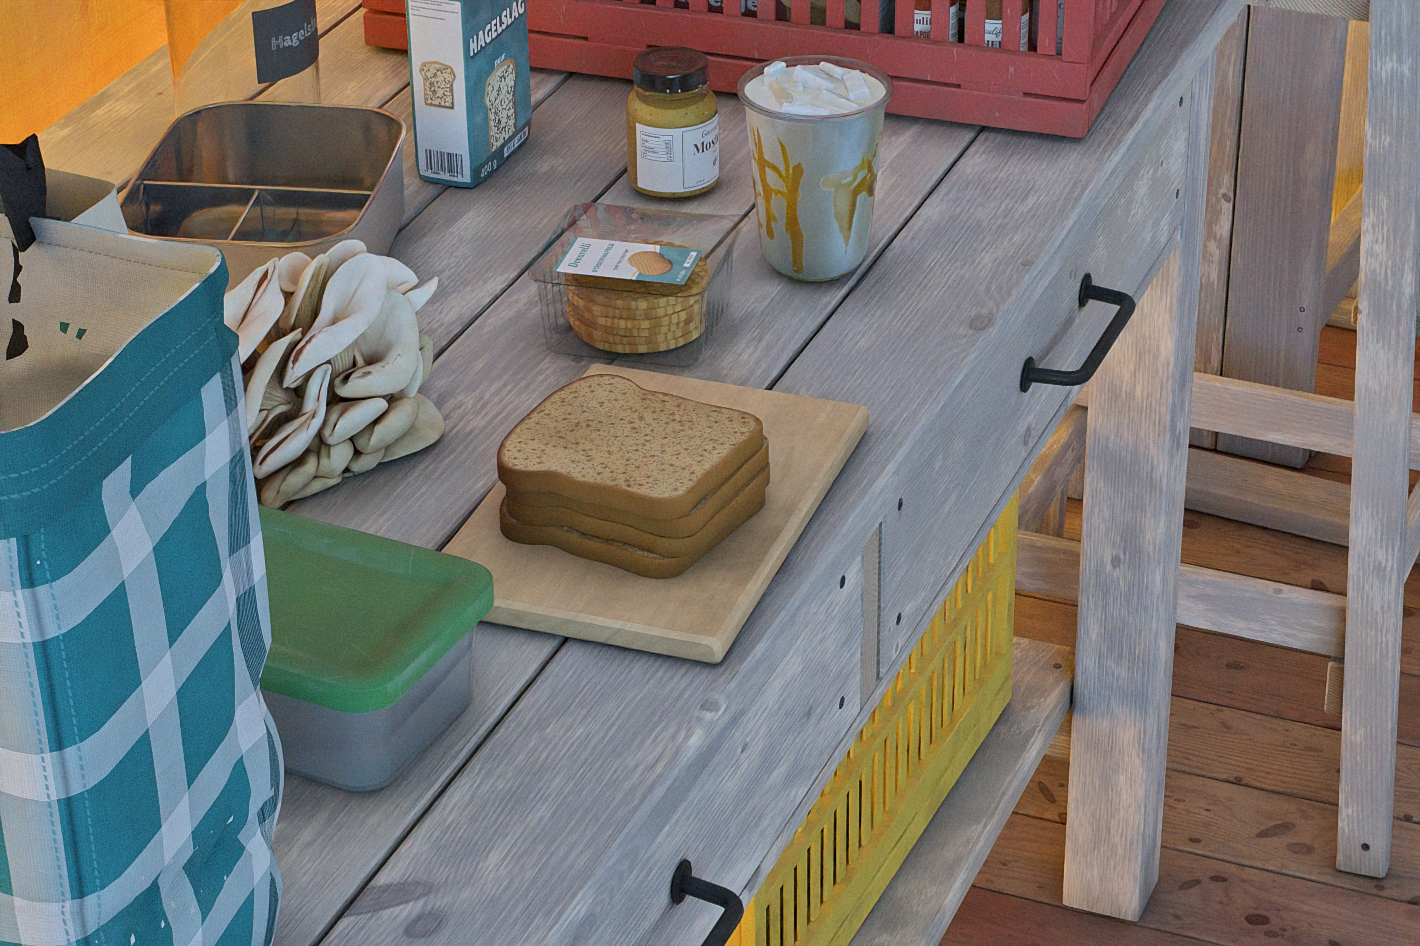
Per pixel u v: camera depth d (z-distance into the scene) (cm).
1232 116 336.4
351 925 148.3
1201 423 319.7
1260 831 296.6
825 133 195.6
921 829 257.4
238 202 202.8
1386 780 284.9
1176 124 242.2
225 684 133.9
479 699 164.0
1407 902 287.8
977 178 215.9
